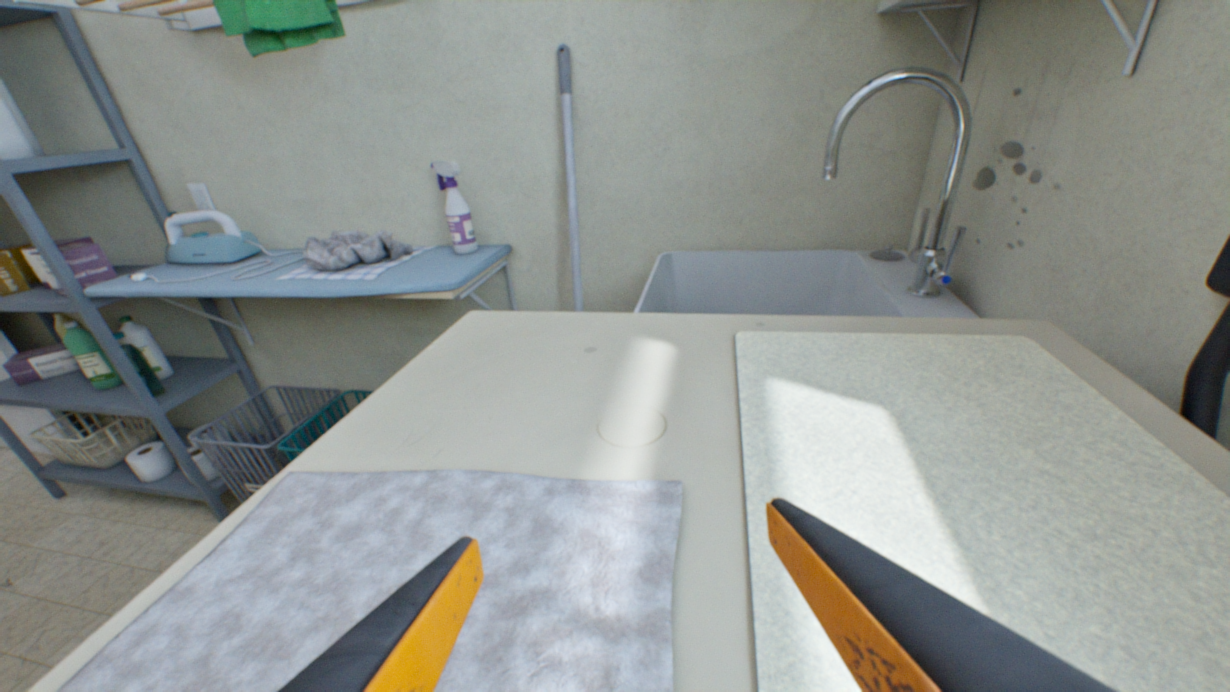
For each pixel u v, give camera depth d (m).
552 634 0.238
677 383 0.447
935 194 0.961
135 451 1.684
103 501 1.812
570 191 1.112
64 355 1.685
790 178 1.074
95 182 1.470
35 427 1.999
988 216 0.764
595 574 0.266
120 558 1.554
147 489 1.656
